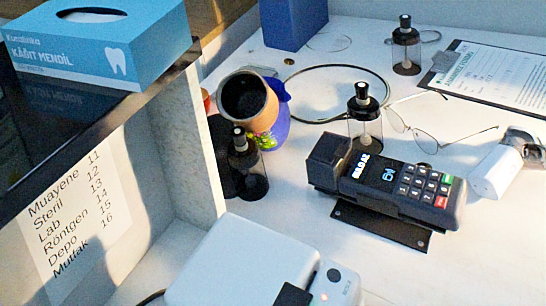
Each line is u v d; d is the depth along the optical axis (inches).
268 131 35.14
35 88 23.95
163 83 23.78
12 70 26.28
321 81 44.03
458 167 32.39
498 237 27.61
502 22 46.42
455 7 48.31
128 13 23.90
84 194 26.06
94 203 26.70
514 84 38.77
